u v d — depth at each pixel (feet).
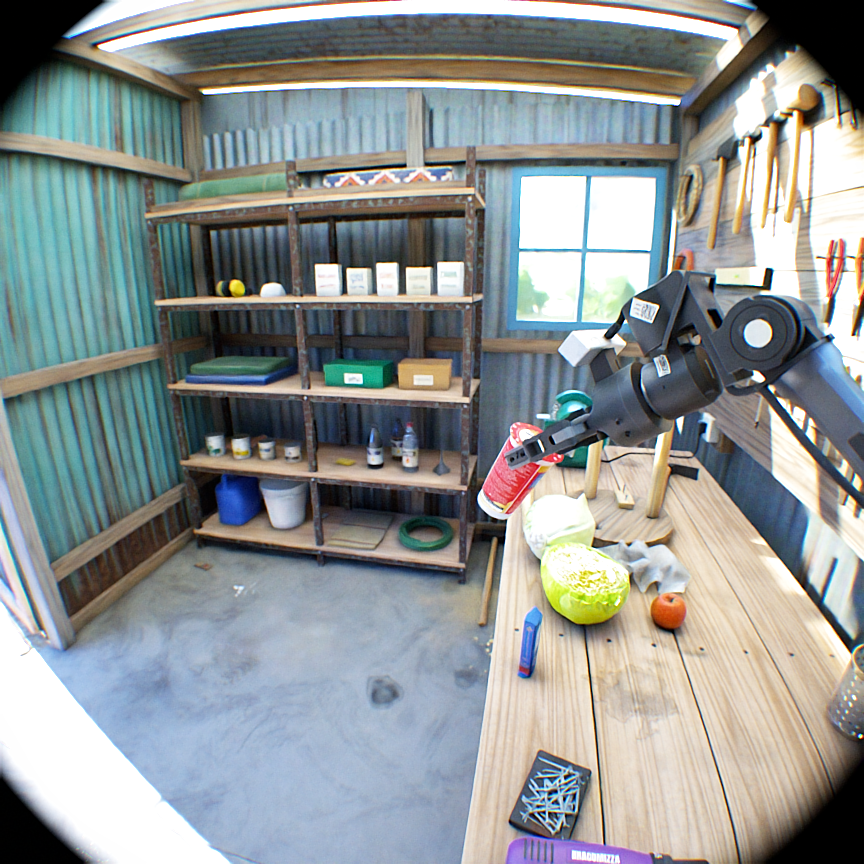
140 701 5.445
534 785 1.819
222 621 6.966
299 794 4.451
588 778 1.843
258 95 7.819
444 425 9.039
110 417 7.195
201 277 8.842
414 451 7.706
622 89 6.527
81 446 6.736
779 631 2.656
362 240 8.300
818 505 3.080
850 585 2.983
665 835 1.604
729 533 3.803
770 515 4.266
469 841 1.641
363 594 7.643
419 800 4.423
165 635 6.614
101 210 6.615
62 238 6.032
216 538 8.760
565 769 1.876
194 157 8.119
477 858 1.577
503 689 2.366
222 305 7.223
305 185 8.199
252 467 8.047
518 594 3.113
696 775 1.840
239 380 7.698
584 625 2.829
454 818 4.240
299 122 7.838
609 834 1.636
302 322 7.031
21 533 5.501
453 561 7.812
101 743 4.804
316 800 4.398
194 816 4.131
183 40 6.481
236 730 5.155
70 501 6.555
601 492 4.378
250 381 7.683
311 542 8.394
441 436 9.160
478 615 7.148
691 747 1.977
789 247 3.579
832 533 3.248
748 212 4.360
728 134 4.762
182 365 8.834
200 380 7.878
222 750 4.890
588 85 6.588
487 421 8.814
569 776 1.855
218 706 5.468
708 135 5.597
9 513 5.430
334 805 4.355
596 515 3.949
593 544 3.639
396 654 6.388
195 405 9.314
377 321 8.718
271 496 8.548
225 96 7.933
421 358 8.422
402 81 7.640
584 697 2.298
